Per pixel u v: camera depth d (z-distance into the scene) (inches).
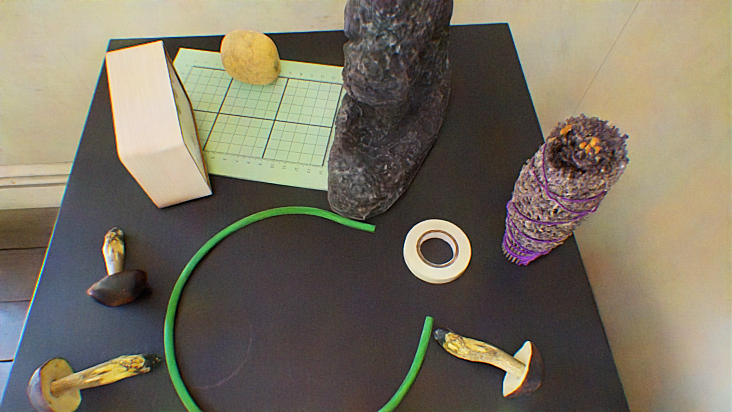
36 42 32.25
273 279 12.98
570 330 12.26
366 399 11.45
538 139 15.33
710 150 11.93
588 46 17.52
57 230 13.77
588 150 9.13
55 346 12.12
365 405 11.38
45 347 12.11
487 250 13.39
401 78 10.71
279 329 12.30
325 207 14.11
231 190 14.42
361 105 14.34
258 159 14.86
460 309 12.54
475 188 14.41
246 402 11.43
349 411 11.32
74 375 10.89
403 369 11.79
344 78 11.38
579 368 11.79
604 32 16.42
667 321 13.91
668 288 13.78
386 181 13.44
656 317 14.40
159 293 12.80
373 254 13.34
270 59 15.13
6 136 40.43
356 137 13.89
